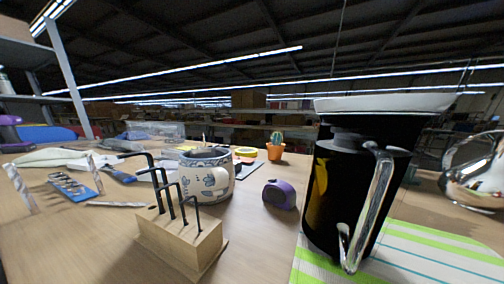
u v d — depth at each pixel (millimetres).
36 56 864
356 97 113
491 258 185
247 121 2737
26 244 195
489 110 11312
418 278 160
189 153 324
